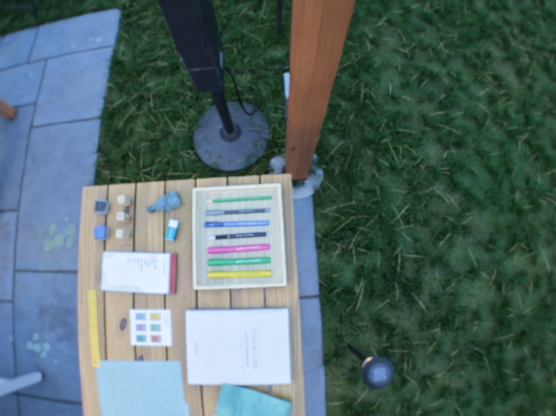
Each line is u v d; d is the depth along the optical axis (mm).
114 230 695
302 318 1317
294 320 654
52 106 1548
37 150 1490
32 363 1252
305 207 1423
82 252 683
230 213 689
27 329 1288
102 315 652
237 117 1481
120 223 698
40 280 1342
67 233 1394
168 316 654
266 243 683
